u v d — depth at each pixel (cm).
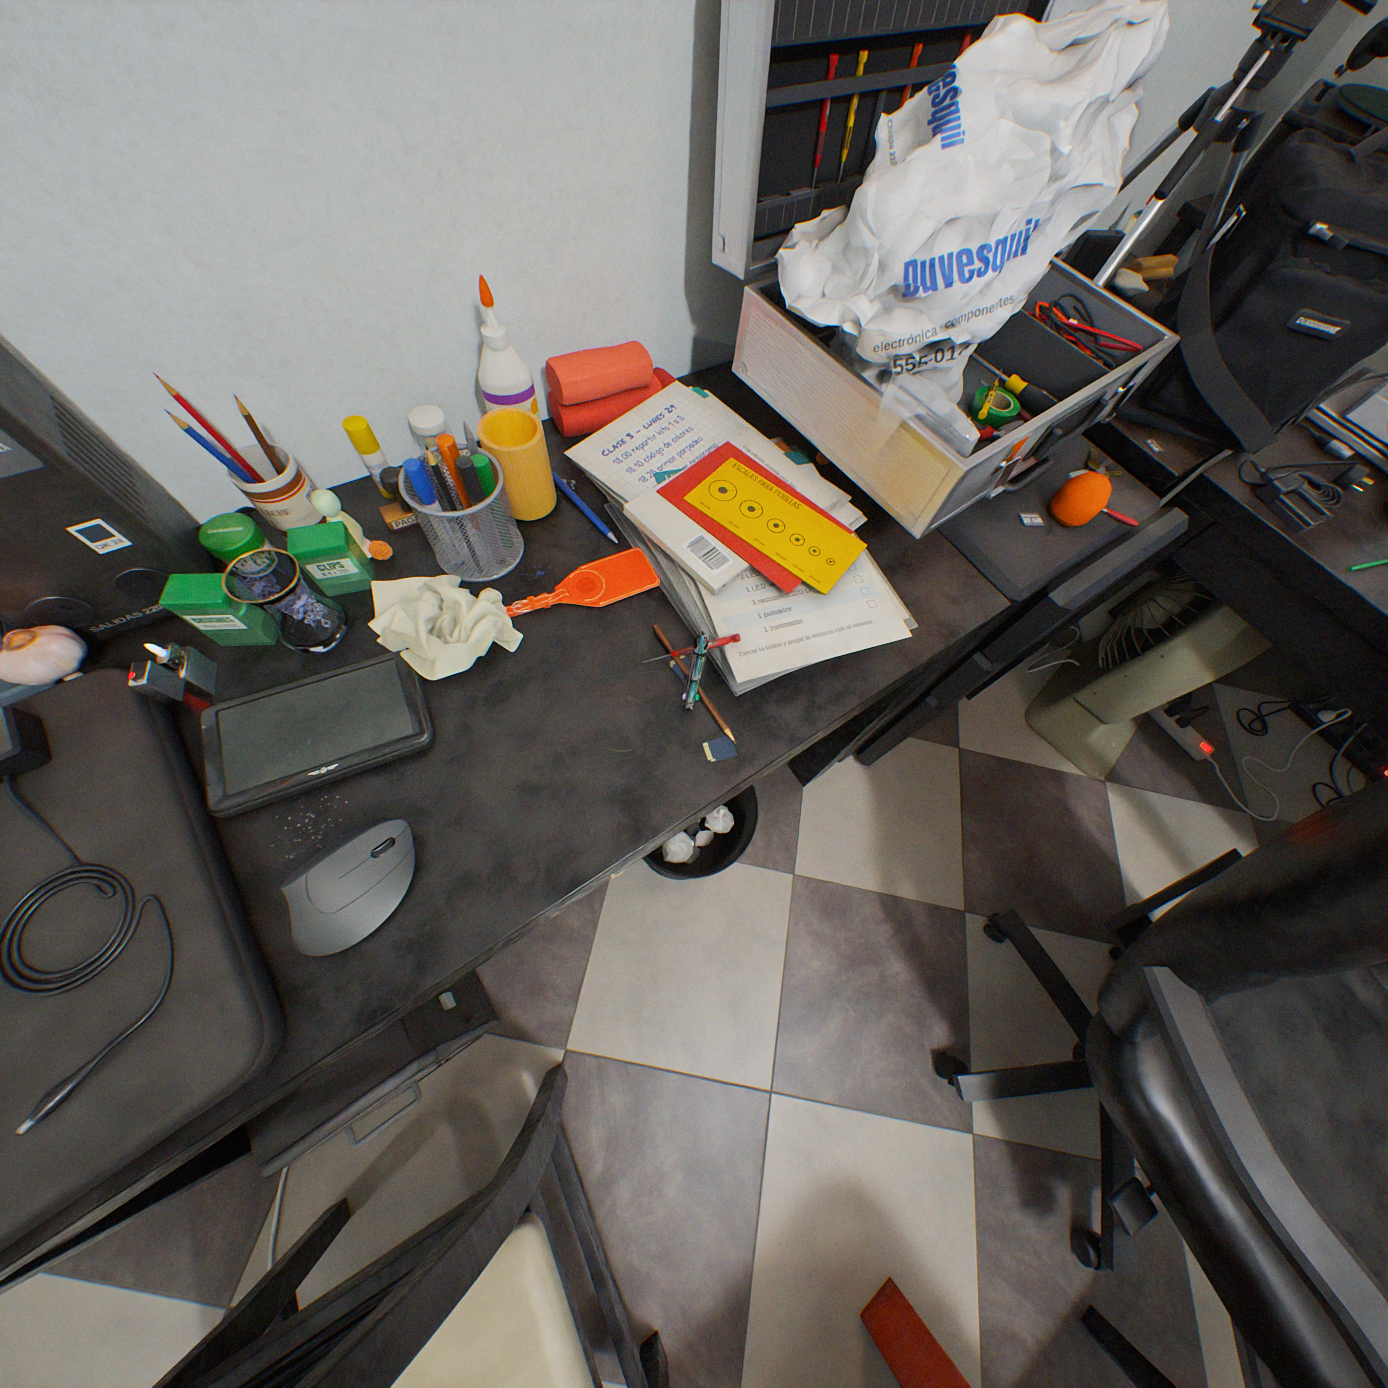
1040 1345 91.9
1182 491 86.0
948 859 127.8
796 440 74.6
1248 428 79.2
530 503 59.7
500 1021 102.9
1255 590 84.8
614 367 63.4
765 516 58.3
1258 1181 48.7
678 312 71.1
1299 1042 71.2
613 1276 89.3
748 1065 104.6
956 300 46.1
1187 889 71.9
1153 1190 71.8
